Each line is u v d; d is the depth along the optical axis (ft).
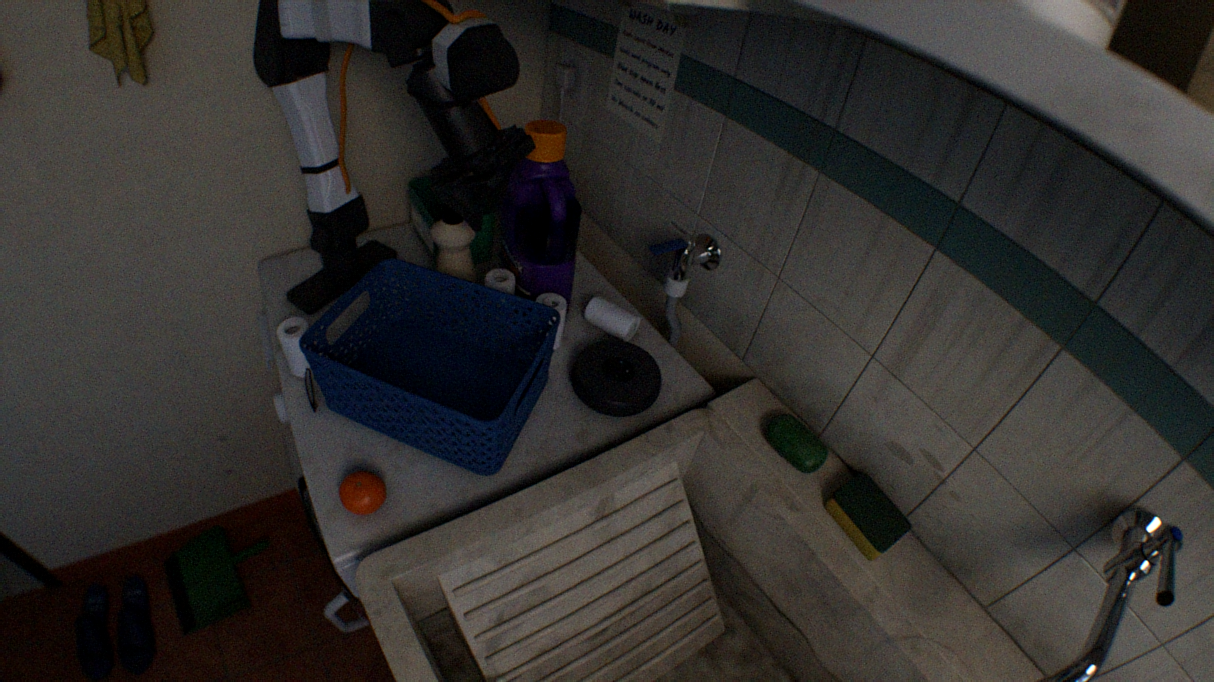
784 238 2.060
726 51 1.994
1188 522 0.890
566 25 2.861
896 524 1.762
